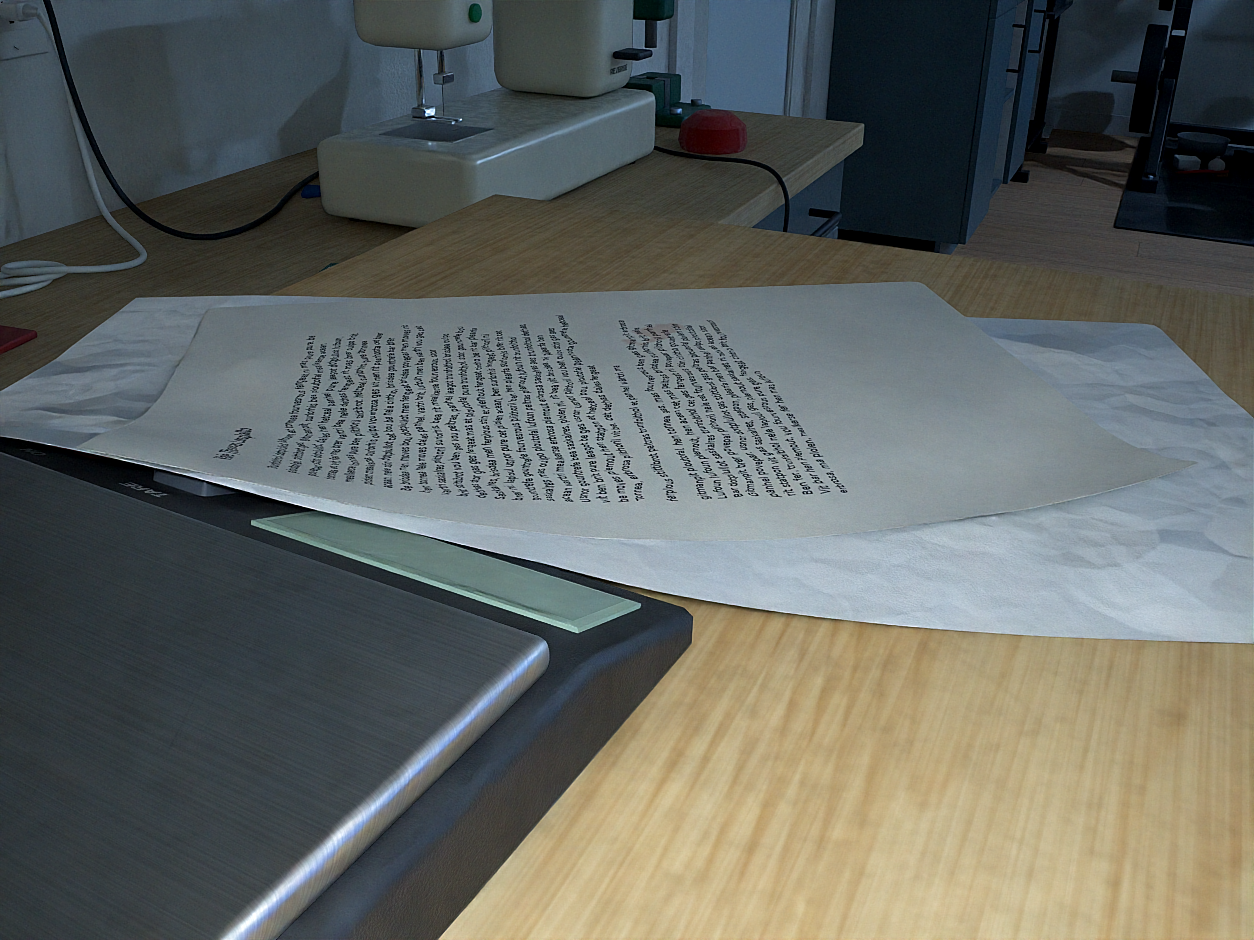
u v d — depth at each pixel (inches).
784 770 9.31
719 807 8.94
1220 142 189.10
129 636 8.22
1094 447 14.33
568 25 47.83
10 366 30.89
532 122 44.86
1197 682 10.36
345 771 7.04
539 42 48.68
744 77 108.90
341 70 55.69
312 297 19.13
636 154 51.08
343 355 16.82
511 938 7.81
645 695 9.61
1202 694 10.21
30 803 6.73
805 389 15.91
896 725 9.82
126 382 15.68
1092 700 10.13
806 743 9.60
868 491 13.35
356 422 14.72
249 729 7.36
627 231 22.84
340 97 56.03
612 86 49.99
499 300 19.03
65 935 5.89
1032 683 10.34
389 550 10.29
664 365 16.63
